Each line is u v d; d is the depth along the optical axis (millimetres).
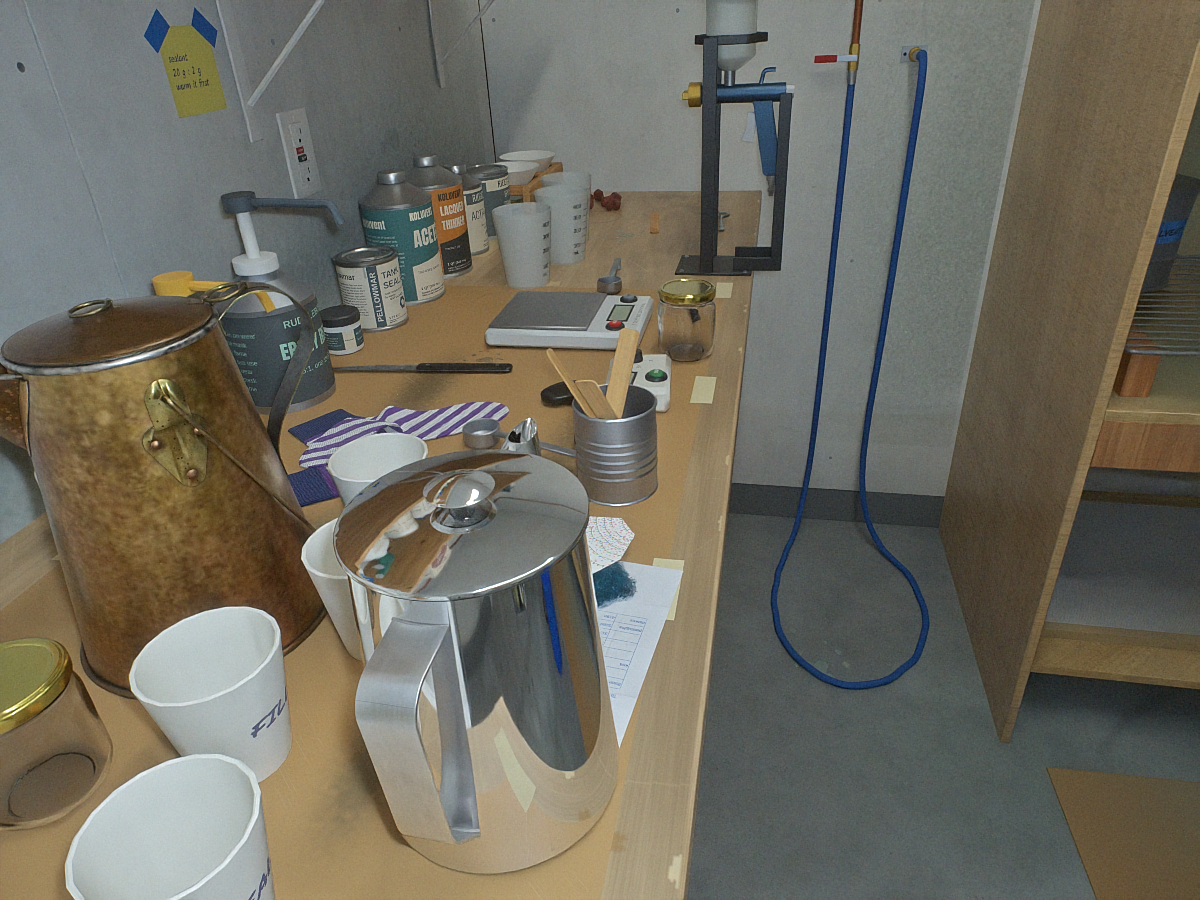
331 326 1018
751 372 2045
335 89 1205
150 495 479
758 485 2204
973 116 1669
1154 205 1048
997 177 1715
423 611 333
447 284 1288
